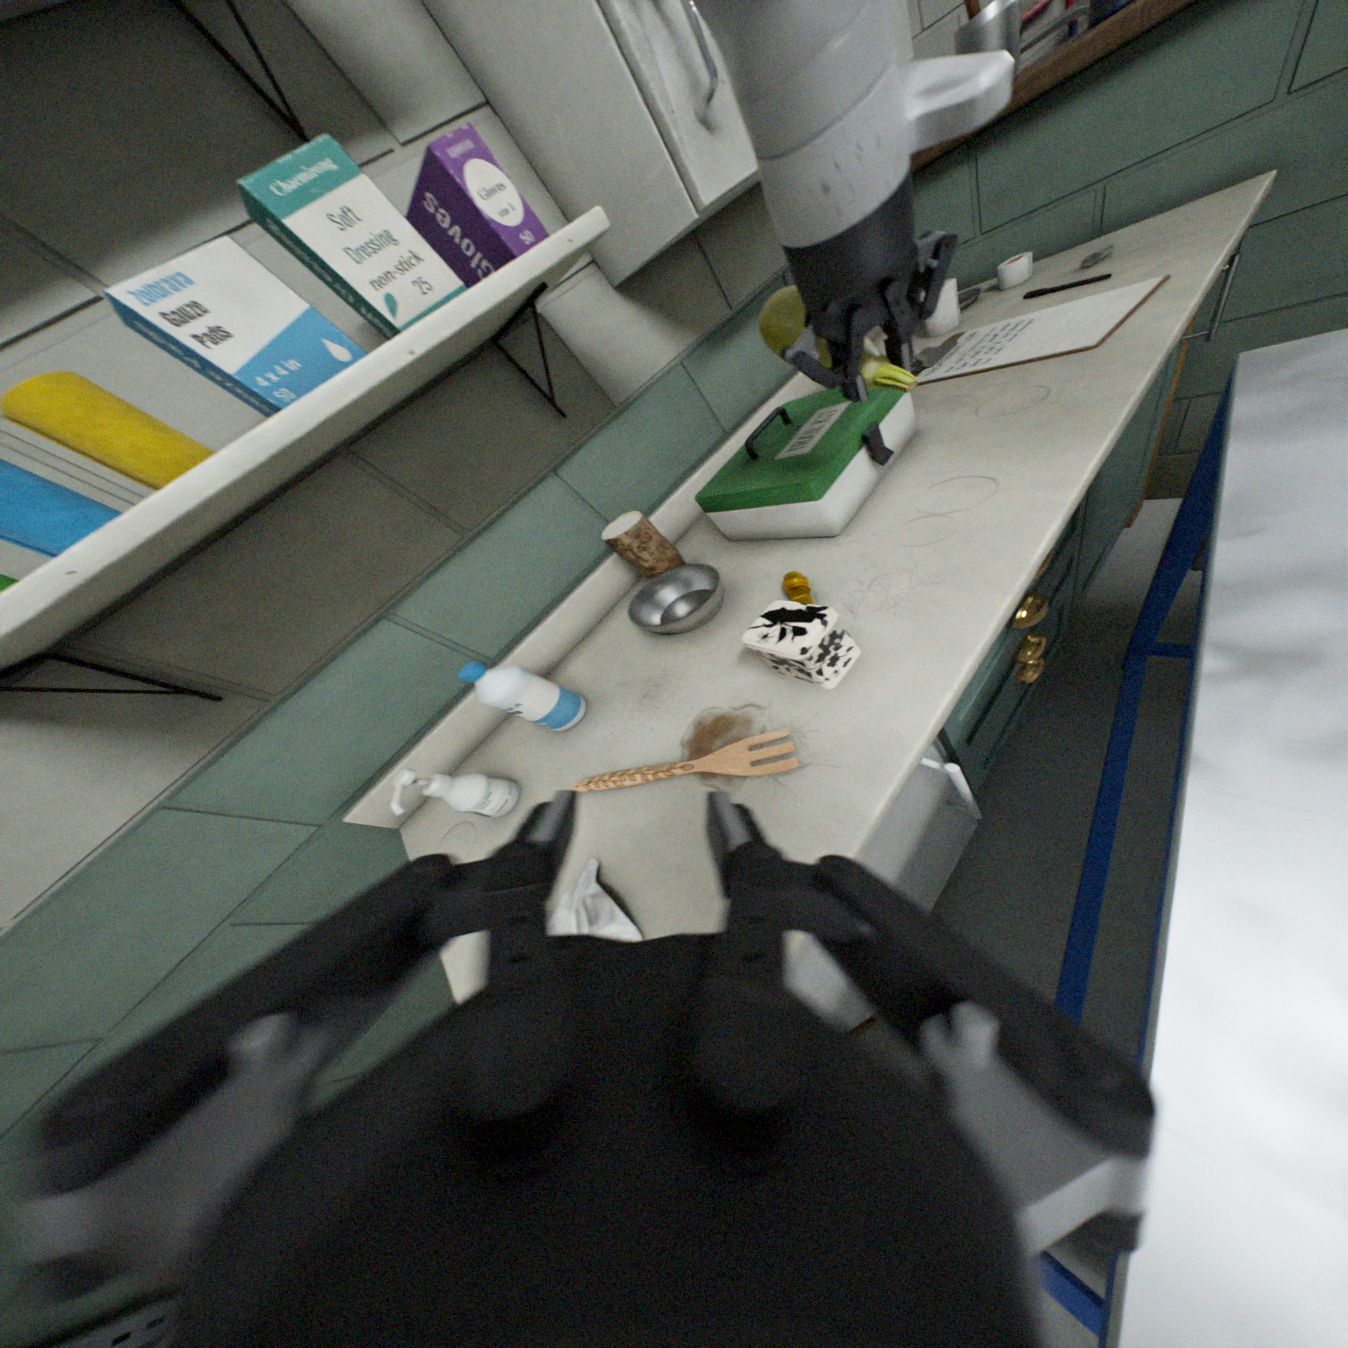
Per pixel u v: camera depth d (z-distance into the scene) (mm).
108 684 469
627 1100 51
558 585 774
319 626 572
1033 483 509
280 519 517
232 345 351
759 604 617
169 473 345
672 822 448
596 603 812
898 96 207
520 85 491
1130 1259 181
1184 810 260
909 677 422
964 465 594
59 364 393
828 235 250
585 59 445
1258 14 607
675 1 432
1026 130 790
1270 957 212
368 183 374
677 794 468
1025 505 493
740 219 785
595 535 791
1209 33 635
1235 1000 209
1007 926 850
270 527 514
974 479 565
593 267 656
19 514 307
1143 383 528
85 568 304
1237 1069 197
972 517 521
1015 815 960
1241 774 258
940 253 295
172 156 398
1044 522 464
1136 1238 51
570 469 724
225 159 416
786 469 600
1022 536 466
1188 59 660
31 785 456
